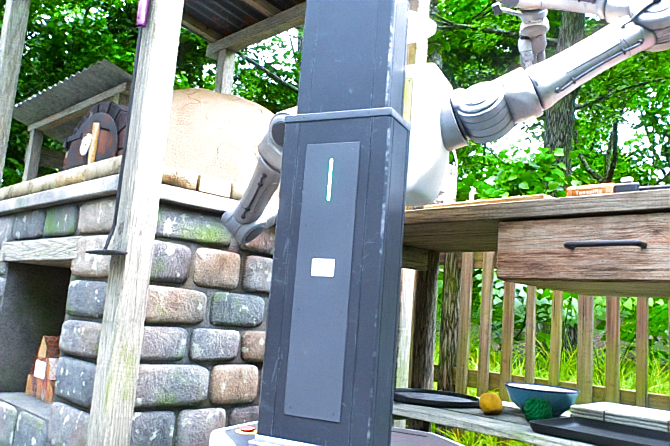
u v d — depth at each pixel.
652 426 1.425
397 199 1.227
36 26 17.746
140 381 1.703
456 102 1.342
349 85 1.261
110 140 2.103
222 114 2.220
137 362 1.548
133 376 1.539
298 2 3.070
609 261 1.247
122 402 1.515
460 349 2.708
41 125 3.830
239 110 2.283
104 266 1.683
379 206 1.170
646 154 29.419
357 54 1.266
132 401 1.533
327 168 1.229
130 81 3.111
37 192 2.102
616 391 2.227
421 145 1.299
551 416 1.499
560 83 1.285
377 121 1.203
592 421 1.490
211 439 1.291
